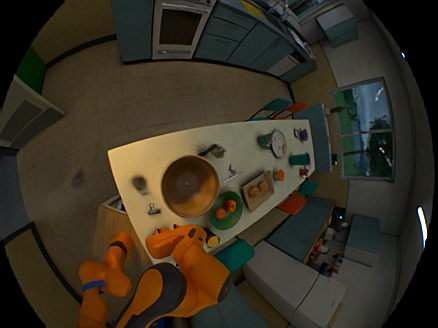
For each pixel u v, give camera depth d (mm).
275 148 927
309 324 514
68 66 509
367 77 709
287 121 1036
